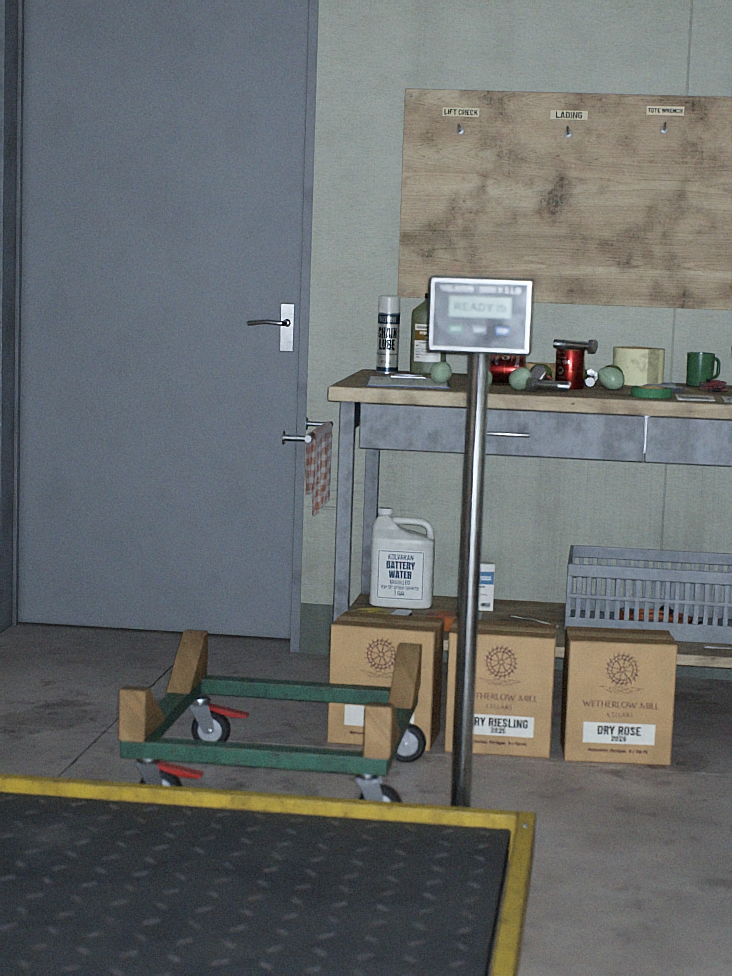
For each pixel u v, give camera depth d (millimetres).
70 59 5940
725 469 5684
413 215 5689
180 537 6093
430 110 5642
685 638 5247
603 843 4174
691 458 5008
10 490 6086
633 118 5569
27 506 6146
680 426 5001
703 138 5550
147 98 5924
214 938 3341
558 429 5043
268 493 6037
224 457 6041
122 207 5979
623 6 5549
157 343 6021
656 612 5250
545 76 5603
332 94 5691
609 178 5600
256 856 3782
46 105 5968
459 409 5071
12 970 3168
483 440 4064
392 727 4162
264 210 5922
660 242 5605
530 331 3992
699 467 5693
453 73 5637
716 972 3461
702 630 5238
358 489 5837
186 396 6031
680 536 5727
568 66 5591
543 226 5643
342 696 4770
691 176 5569
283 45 5848
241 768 4652
